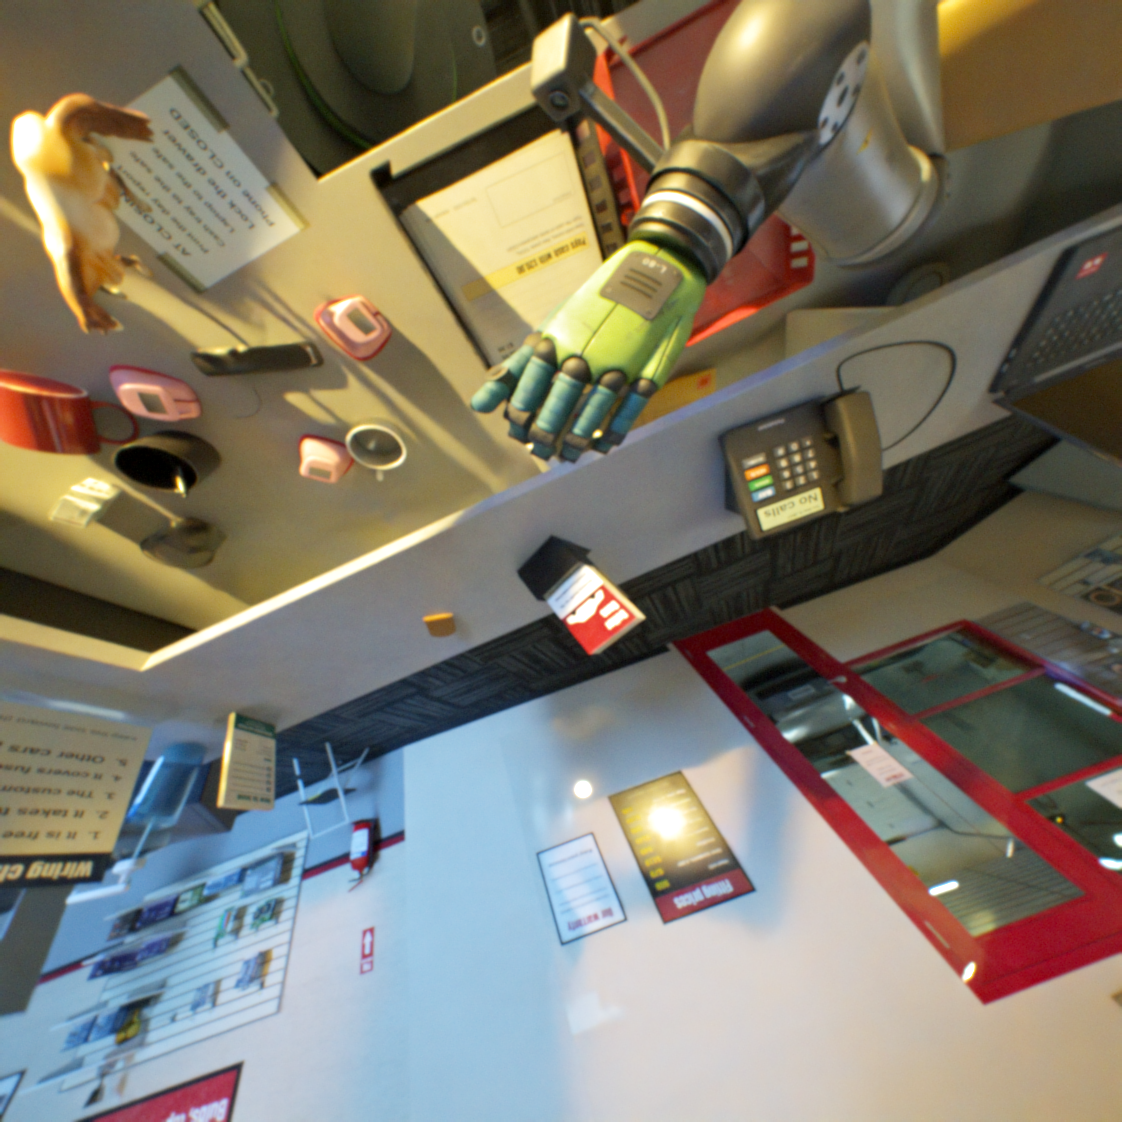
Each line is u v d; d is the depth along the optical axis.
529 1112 1.770
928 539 3.445
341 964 2.418
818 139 0.177
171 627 0.807
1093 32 0.358
